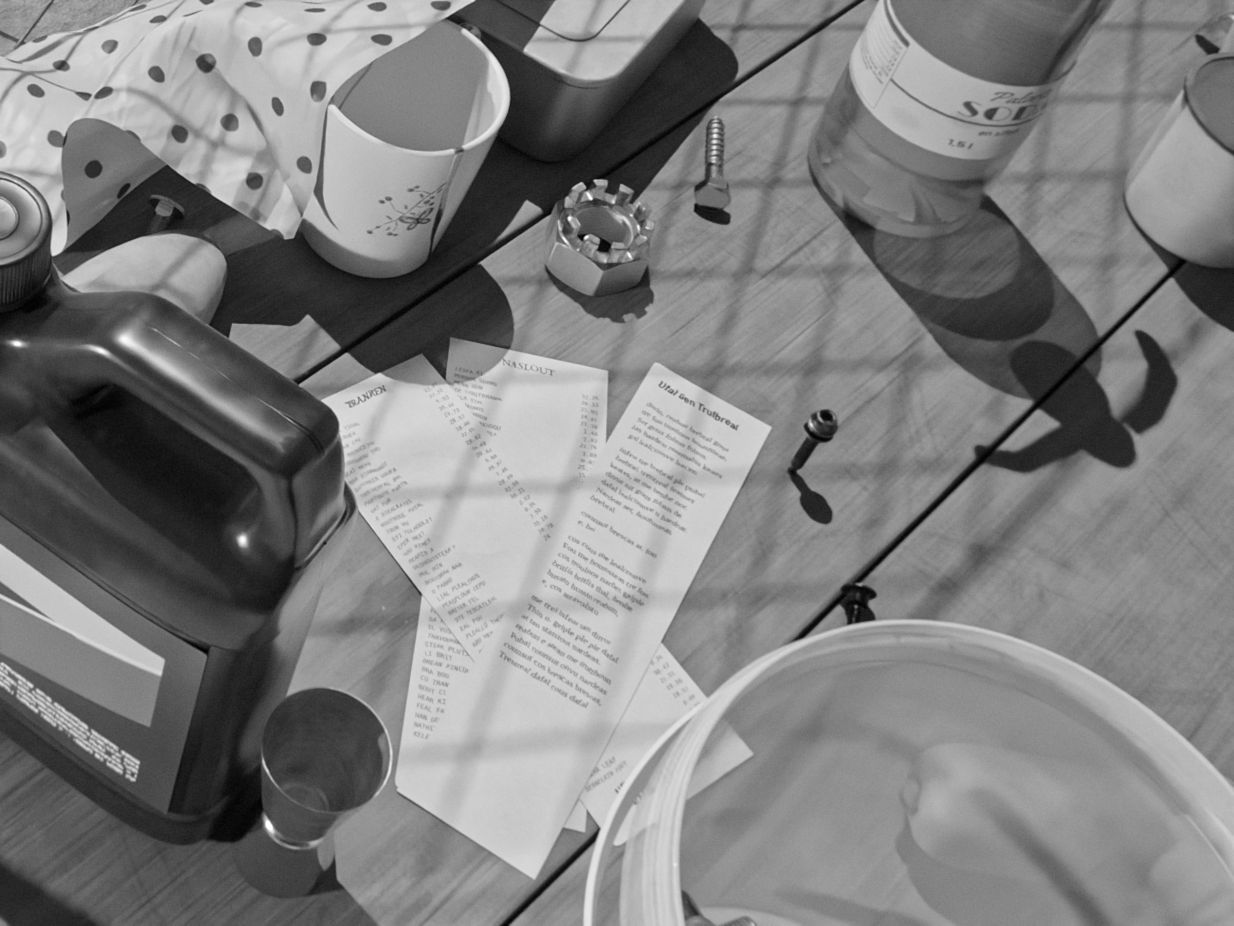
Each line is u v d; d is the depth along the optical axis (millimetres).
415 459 800
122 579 551
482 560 770
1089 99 1031
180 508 544
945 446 849
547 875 686
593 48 895
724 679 751
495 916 672
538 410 828
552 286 880
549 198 918
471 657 739
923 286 915
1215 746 763
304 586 544
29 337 551
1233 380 904
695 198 924
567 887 683
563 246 869
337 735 642
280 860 652
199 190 888
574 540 783
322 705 635
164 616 549
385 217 822
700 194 921
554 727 723
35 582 588
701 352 866
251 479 552
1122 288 935
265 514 524
